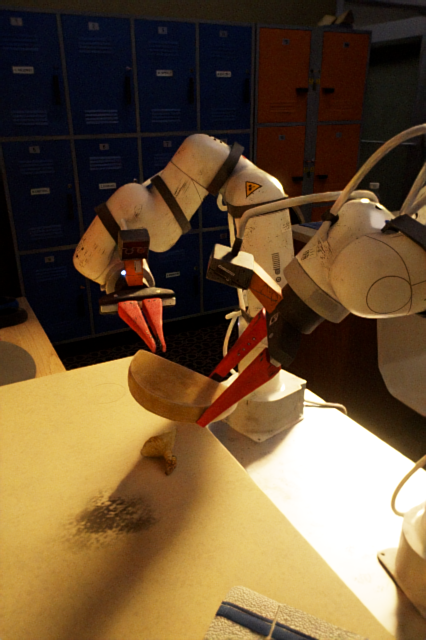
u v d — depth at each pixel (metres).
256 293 0.507
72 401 0.880
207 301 3.329
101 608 0.518
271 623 0.470
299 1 3.414
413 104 4.490
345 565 0.689
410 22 4.370
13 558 0.577
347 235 0.449
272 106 3.072
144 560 0.572
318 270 0.474
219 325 3.446
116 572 0.558
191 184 0.787
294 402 0.973
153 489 0.677
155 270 3.080
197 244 3.153
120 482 0.690
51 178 2.629
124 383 0.936
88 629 0.498
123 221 0.772
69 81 2.517
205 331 3.357
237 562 0.568
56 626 0.501
